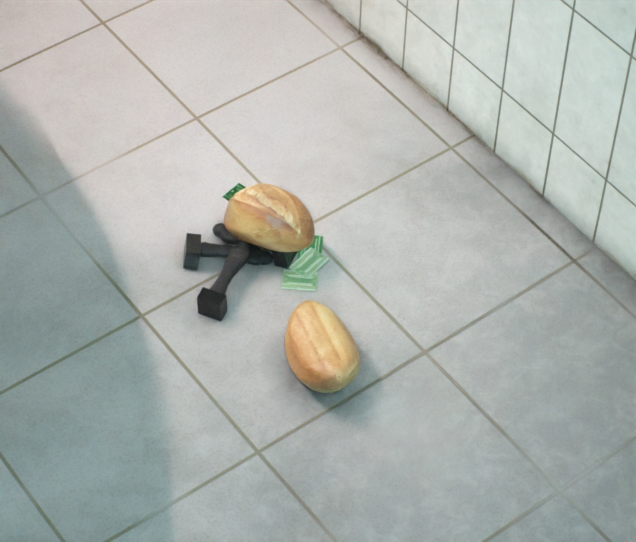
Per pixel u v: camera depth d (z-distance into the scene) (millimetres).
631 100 2289
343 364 2272
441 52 2655
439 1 2589
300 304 2355
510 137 2599
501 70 2533
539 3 2367
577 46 2338
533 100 2497
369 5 2778
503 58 2513
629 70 2261
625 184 2394
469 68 2607
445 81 2686
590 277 2488
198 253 2460
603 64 2305
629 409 2324
